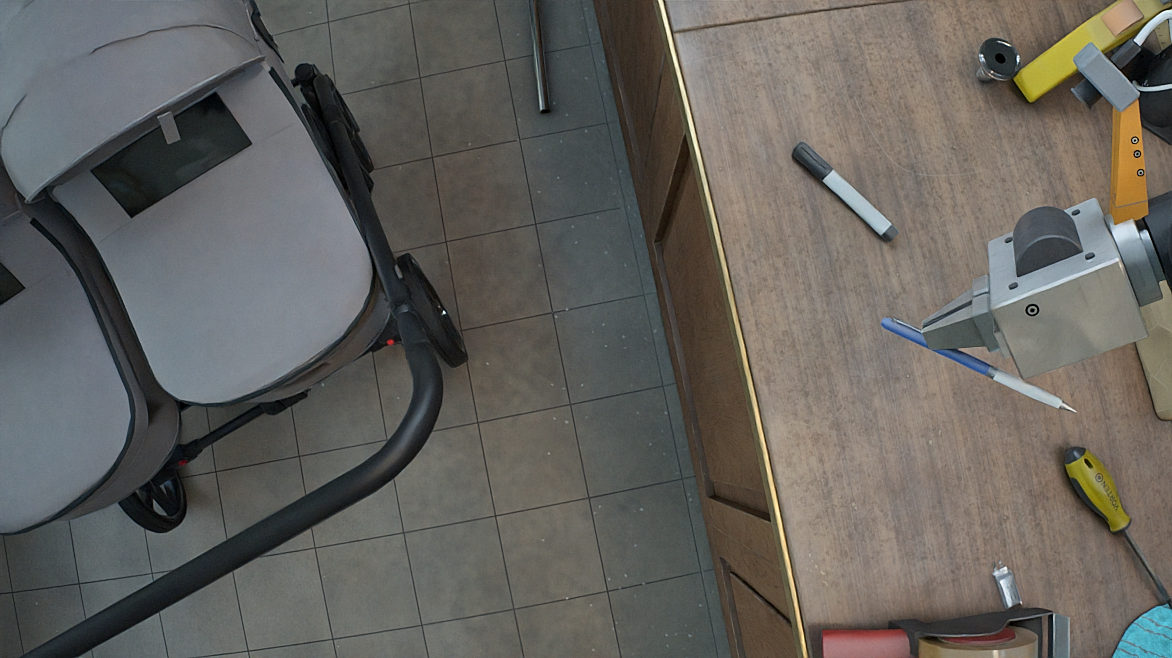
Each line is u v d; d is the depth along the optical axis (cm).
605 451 170.5
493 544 167.8
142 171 100.0
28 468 99.7
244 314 102.6
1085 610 77.2
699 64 84.8
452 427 171.0
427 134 179.7
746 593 128.2
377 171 178.5
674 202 131.4
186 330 102.3
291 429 170.7
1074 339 44.6
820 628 77.1
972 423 79.9
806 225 82.5
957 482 79.0
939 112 84.3
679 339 153.6
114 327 109.5
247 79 99.3
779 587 95.5
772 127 83.9
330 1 184.3
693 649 165.0
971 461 79.3
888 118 84.2
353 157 119.5
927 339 53.3
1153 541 78.2
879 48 85.3
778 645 107.7
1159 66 80.1
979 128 84.2
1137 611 77.1
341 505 76.7
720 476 133.3
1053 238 45.1
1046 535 78.3
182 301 102.6
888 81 84.8
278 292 102.8
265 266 103.1
